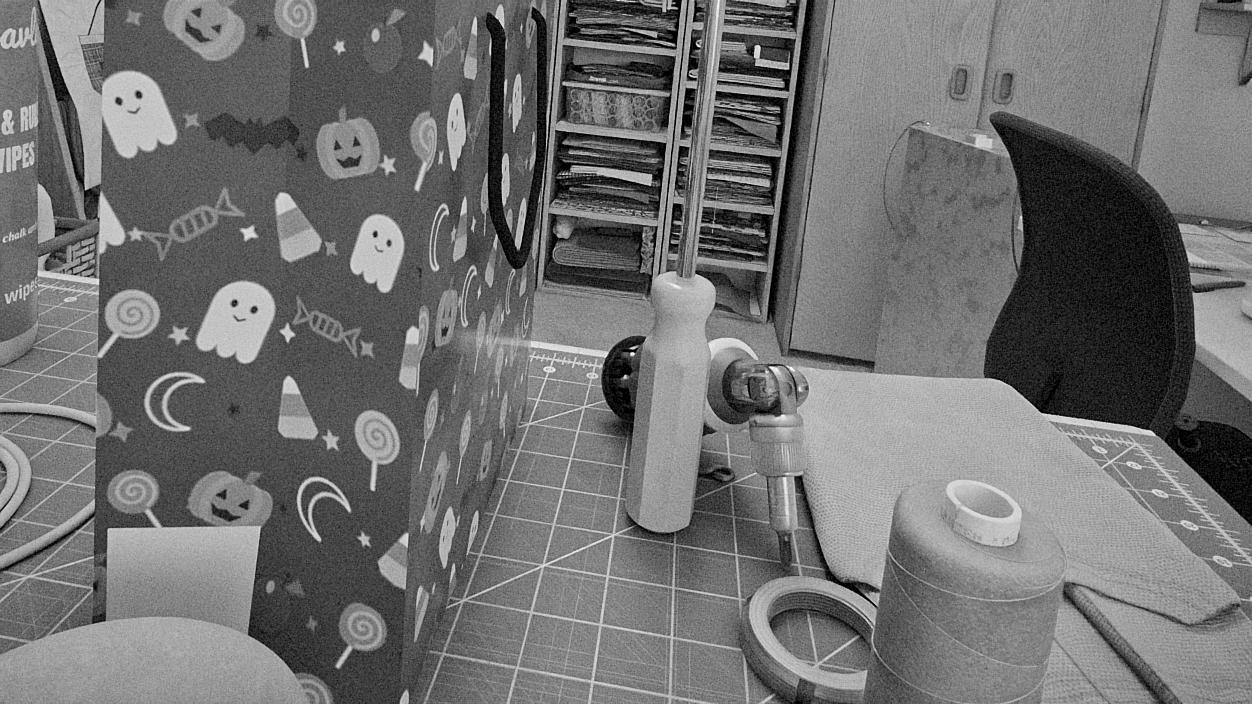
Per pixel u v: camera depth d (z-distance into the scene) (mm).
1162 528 370
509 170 345
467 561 329
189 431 259
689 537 356
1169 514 405
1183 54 3042
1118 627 312
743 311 3000
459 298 280
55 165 1785
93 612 263
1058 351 1326
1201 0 3011
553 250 3083
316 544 261
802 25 2854
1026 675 210
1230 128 3055
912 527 221
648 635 300
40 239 1625
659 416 346
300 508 263
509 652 287
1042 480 404
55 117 1773
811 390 466
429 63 226
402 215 235
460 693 269
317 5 241
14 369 440
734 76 2922
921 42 2547
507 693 271
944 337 2109
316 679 256
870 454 413
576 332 2784
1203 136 3070
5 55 419
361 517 253
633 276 3051
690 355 342
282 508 266
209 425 260
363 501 252
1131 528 372
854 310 2684
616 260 3073
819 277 2690
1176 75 3054
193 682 223
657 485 350
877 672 230
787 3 2871
